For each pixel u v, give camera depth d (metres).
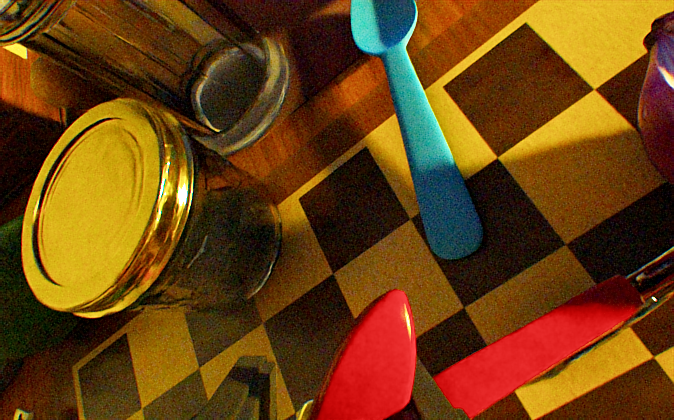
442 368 0.187
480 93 0.212
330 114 0.251
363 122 0.239
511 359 0.130
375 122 0.236
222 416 0.066
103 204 0.185
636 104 0.180
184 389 0.248
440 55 0.228
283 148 0.261
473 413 0.125
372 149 0.232
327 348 0.214
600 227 0.174
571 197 0.182
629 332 0.161
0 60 0.353
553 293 0.176
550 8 0.207
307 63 0.269
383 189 0.223
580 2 0.201
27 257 0.198
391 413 0.070
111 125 0.198
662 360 0.155
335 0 0.272
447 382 0.130
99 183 0.190
